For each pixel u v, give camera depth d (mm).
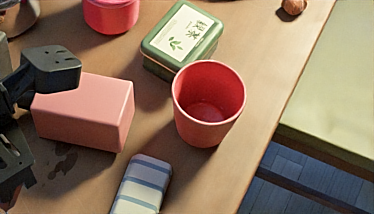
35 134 1063
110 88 1015
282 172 1860
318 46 1538
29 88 671
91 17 1139
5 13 1106
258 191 1826
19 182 638
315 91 1476
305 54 1183
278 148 1897
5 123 675
